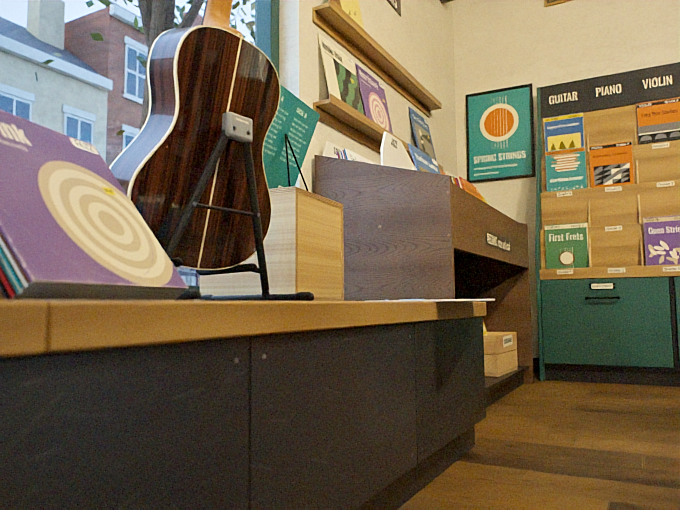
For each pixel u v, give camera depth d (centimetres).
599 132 351.8
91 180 89.3
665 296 301.5
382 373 111.9
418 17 348.7
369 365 107.0
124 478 56.8
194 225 115.2
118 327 55.7
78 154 91.8
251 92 121.6
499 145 390.9
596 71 365.5
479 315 172.7
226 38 114.3
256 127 124.2
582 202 338.9
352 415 100.0
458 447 164.1
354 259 213.9
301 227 149.0
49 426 50.1
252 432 75.1
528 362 315.8
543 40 382.9
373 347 109.0
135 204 104.1
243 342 74.5
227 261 123.6
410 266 203.0
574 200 341.1
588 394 277.3
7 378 47.1
